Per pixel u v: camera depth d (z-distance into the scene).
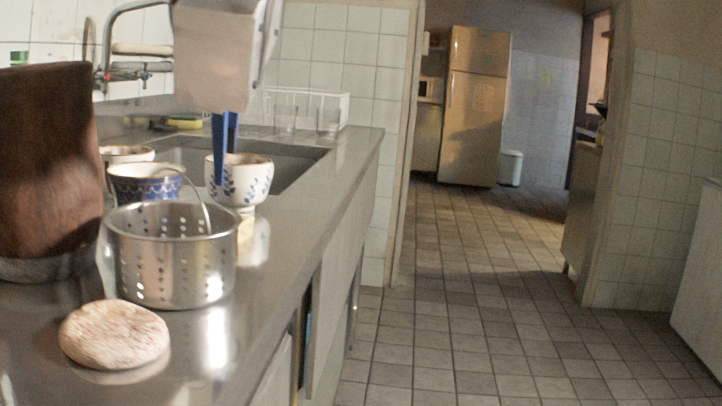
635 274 2.413
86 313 0.317
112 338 0.289
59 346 0.291
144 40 1.262
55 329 0.310
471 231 3.715
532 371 1.868
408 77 2.352
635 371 1.844
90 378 0.266
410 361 1.919
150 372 0.284
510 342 2.103
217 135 0.411
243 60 0.325
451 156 5.141
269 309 0.387
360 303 2.401
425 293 2.569
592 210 2.499
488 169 5.121
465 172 5.159
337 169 0.961
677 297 2.179
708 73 2.117
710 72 2.113
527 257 3.230
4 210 0.338
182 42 0.317
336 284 0.901
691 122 2.192
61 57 0.921
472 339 2.116
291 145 1.249
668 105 2.194
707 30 2.067
